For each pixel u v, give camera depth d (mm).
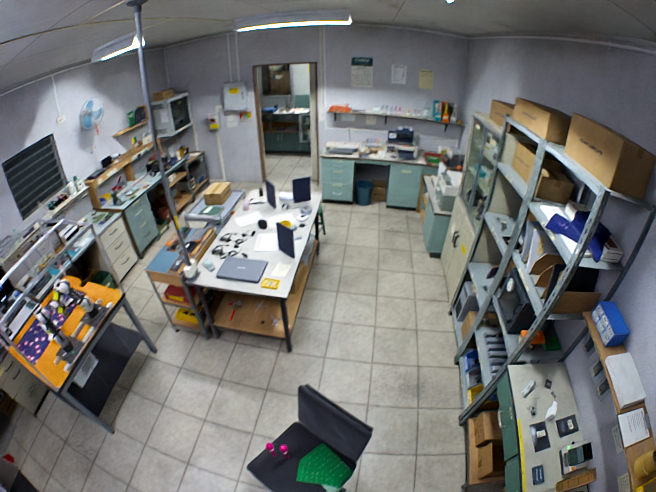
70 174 2737
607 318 850
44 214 2418
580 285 1092
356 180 4879
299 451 1423
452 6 1542
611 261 920
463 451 1668
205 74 4148
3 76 1068
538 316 1164
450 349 2439
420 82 3706
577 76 1133
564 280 981
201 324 2471
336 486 1247
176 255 2327
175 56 3979
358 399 2137
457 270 2643
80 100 2594
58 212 2481
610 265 906
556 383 1187
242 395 2175
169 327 2712
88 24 1043
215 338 2630
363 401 2120
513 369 1328
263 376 2324
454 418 1906
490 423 1541
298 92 7344
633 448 419
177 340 2591
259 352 2517
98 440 1659
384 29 3335
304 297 3041
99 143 3128
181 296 2353
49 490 1114
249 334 2478
